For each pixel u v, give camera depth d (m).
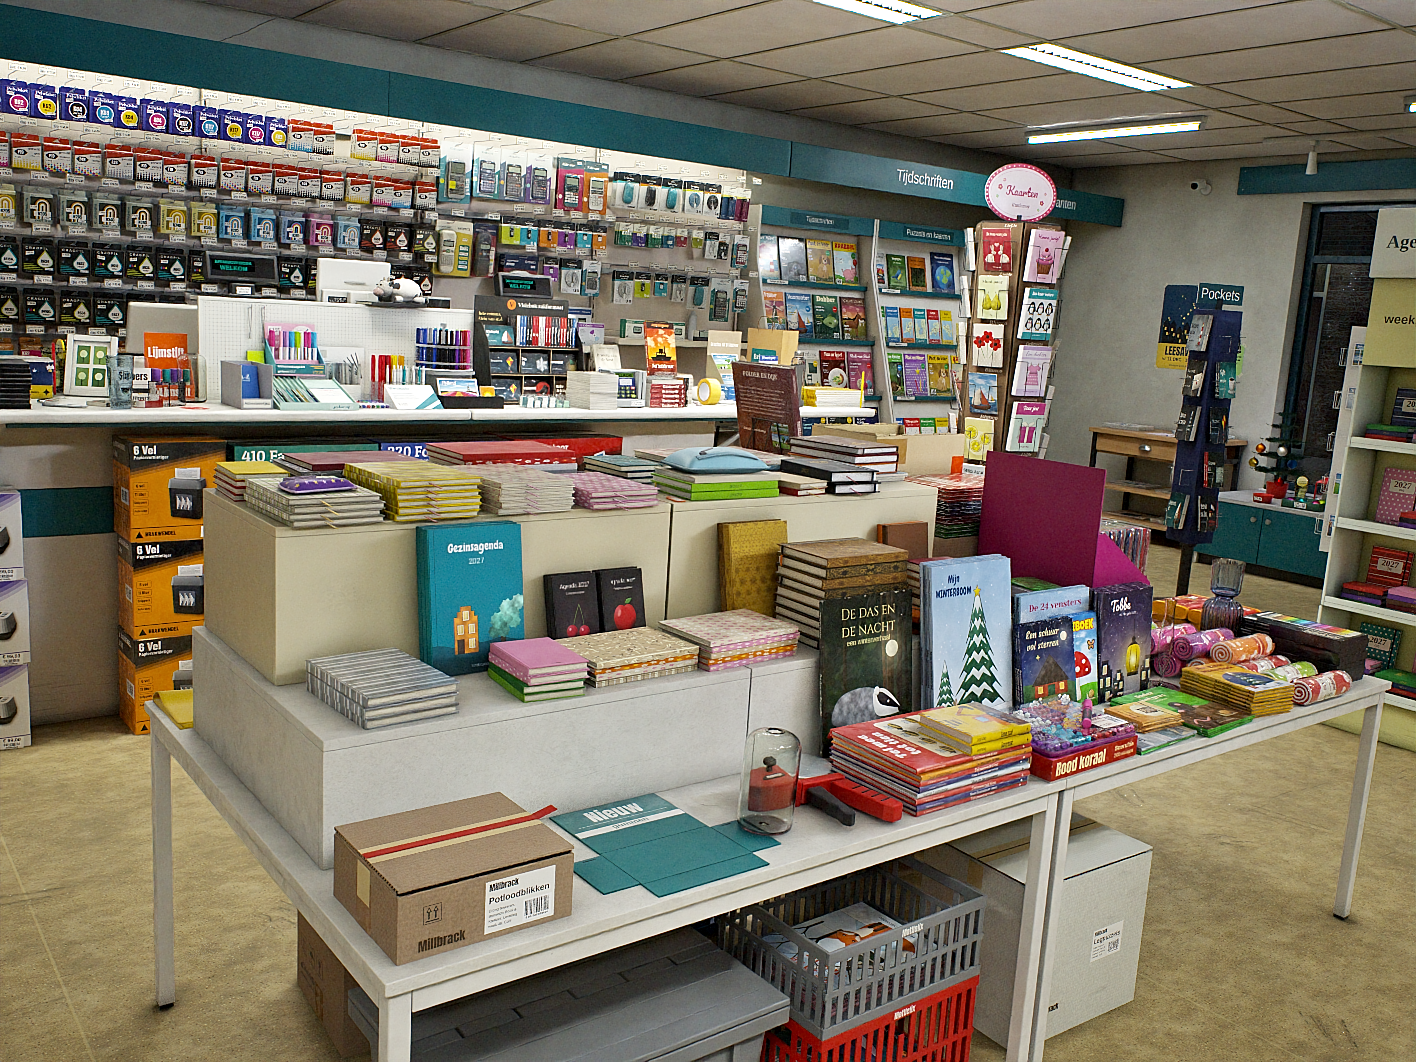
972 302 5.311
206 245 5.602
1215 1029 2.580
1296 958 2.899
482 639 2.016
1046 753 2.202
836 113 7.489
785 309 7.686
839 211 8.009
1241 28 4.852
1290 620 3.092
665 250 7.153
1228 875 3.325
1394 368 4.641
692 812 1.977
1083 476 2.713
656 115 7.039
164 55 5.003
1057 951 2.474
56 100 4.989
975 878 2.508
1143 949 2.897
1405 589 4.517
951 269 8.664
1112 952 2.592
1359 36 4.864
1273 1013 2.655
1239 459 8.391
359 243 5.870
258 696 1.892
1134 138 7.749
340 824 1.709
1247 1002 2.693
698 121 7.221
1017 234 5.126
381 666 1.860
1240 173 8.297
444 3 5.252
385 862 1.529
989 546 2.935
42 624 3.842
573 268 6.571
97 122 5.074
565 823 1.899
